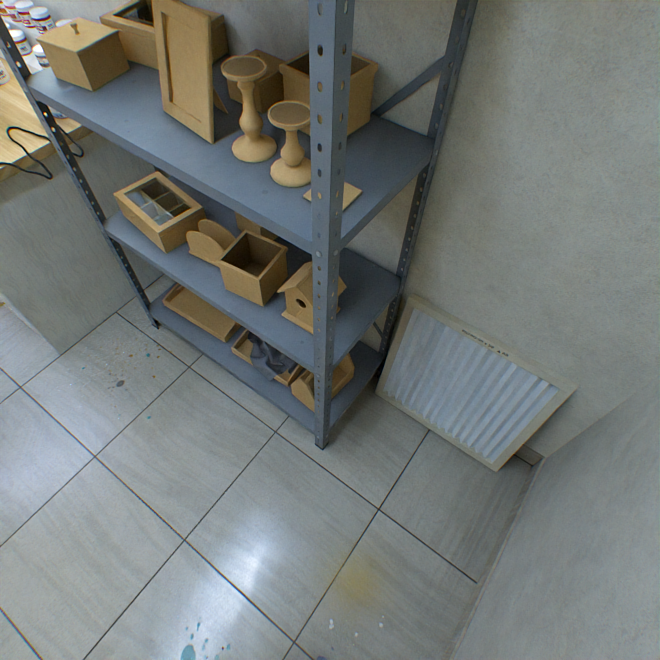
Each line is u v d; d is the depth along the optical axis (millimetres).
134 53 1059
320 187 640
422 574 1365
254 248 1257
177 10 778
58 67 999
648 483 767
